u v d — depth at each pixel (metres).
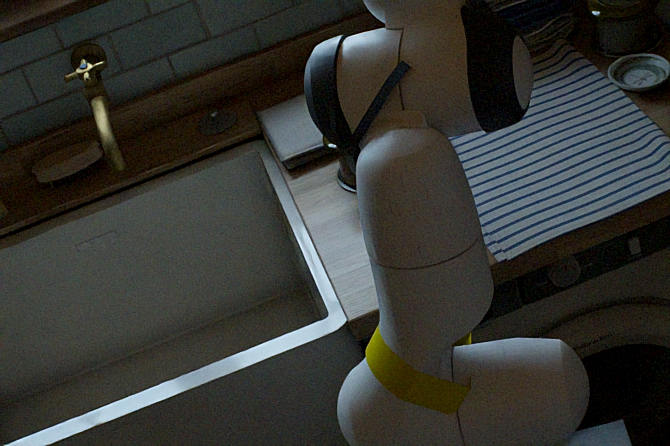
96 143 1.979
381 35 1.120
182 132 2.023
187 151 1.975
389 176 1.060
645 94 1.776
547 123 1.780
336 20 2.062
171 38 1.995
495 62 1.068
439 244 1.079
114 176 1.975
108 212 1.944
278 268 2.103
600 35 1.871
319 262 1.701
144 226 1.978
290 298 2.119
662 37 1.867
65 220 1.942
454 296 1.105
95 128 2.025
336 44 1.135
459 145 1.794
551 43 1.934
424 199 1.062
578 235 1.597
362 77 1.108
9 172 2.026
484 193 1.693
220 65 2.049
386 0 1.113
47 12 1.876
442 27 1.095
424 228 1.071
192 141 1.994
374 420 1.188
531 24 1.902
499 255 1.591
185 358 2.071
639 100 1.769
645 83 1.780
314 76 1.132
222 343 2.076
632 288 1.807
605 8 1.823
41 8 1.891
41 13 1.877
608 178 1.650
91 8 1.925
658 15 1.915
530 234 1.604
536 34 1.925
